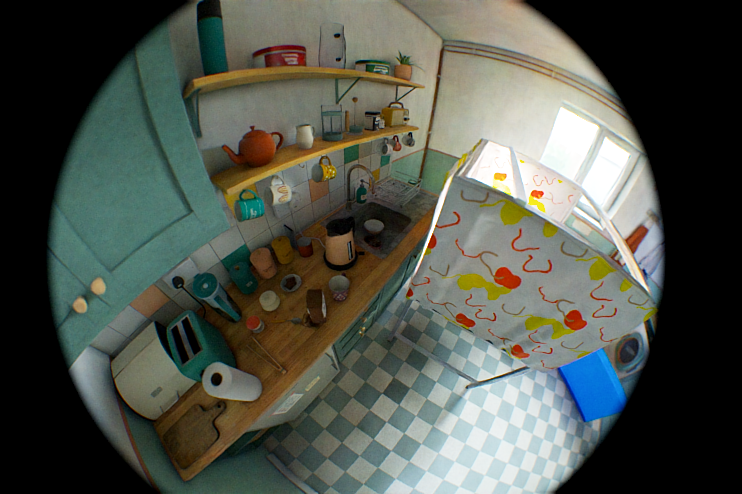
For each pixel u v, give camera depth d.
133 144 0.185
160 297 0.576
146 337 0.465
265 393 0.559
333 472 0.852
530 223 0.393
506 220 0.447
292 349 0.685
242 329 0.724
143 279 0.315
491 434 0.949
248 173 0.566
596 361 0.795
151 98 0.164
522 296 0.527
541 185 1.026
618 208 0.859
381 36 0.721
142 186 0.239
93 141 0.112
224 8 0.219
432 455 0.915
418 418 1.129
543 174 0.968
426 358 1.464
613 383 0.565
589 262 0.310
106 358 0.352
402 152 1.701
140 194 0.242
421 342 1.566
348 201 1.256
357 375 1.379
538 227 0.382
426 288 0.840
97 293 0.188
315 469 0.860
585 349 0.394
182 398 0.478
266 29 0.372
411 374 1.376
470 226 0.527
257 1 0.262
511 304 0.577
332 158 1.049
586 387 0.821
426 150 2.101
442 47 1.183
